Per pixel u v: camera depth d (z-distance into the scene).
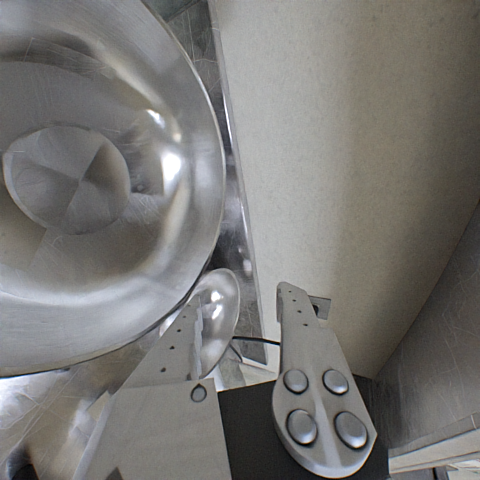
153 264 0.218
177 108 0.203
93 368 0.186
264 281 0.412
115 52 0.139
